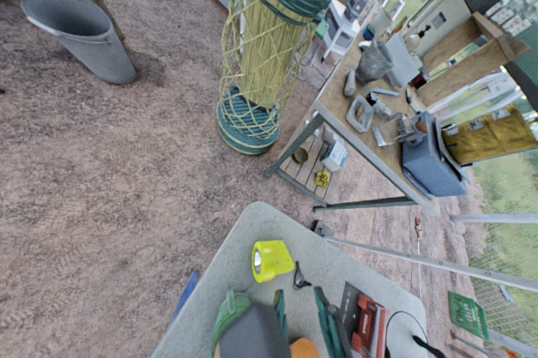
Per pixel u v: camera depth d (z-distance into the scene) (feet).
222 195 3.048
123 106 2.690
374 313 0.948
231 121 2.841
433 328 4.976
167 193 2.625
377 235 5.001
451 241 7.643
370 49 1.420
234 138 3.000
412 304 1.305
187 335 0.605
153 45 3.273
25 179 1.953
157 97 3.004
